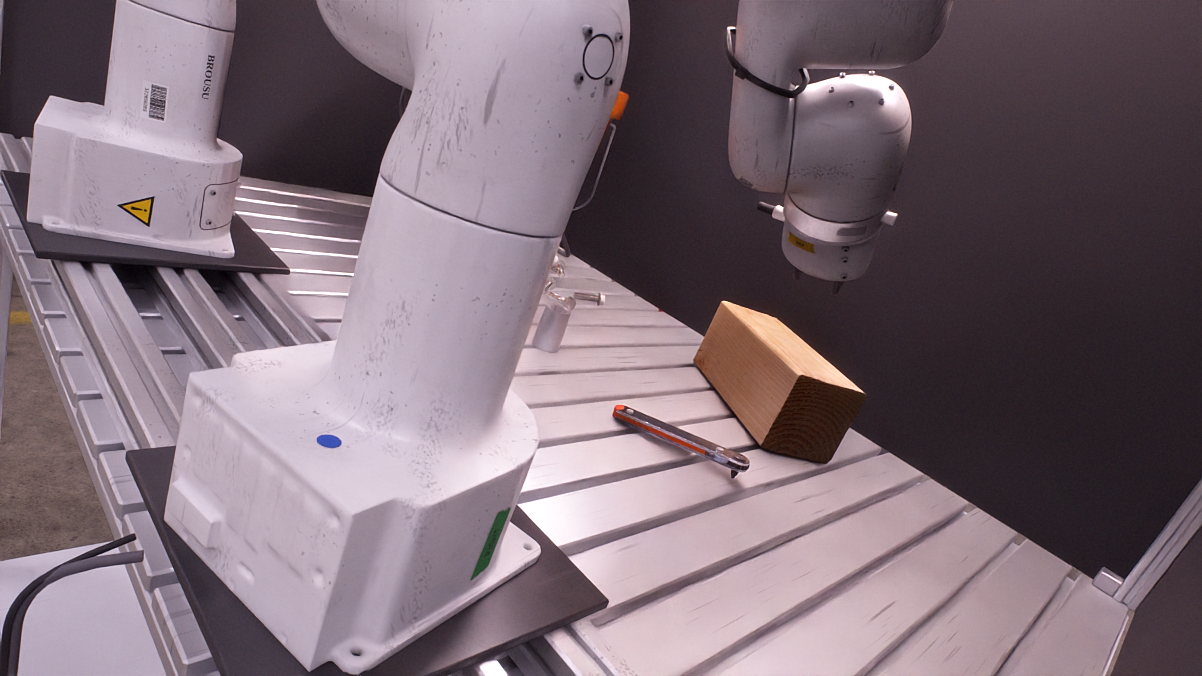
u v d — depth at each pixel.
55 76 0.776
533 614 0.336
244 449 0.269
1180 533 0.655
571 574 0.373
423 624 0.300
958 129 0.796
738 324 0.817
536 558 0.370
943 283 0.808
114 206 0.537
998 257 0.770
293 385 0.303
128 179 0.534
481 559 0.320
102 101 0.815
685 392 0.809
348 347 0.291
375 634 0.279
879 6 0.405
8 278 0.802
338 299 0.688
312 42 0.934
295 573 0.263
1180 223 0.665
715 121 1.016
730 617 0.448
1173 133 0.668
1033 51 0.746
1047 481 0.740
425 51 0.253
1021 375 0.756
